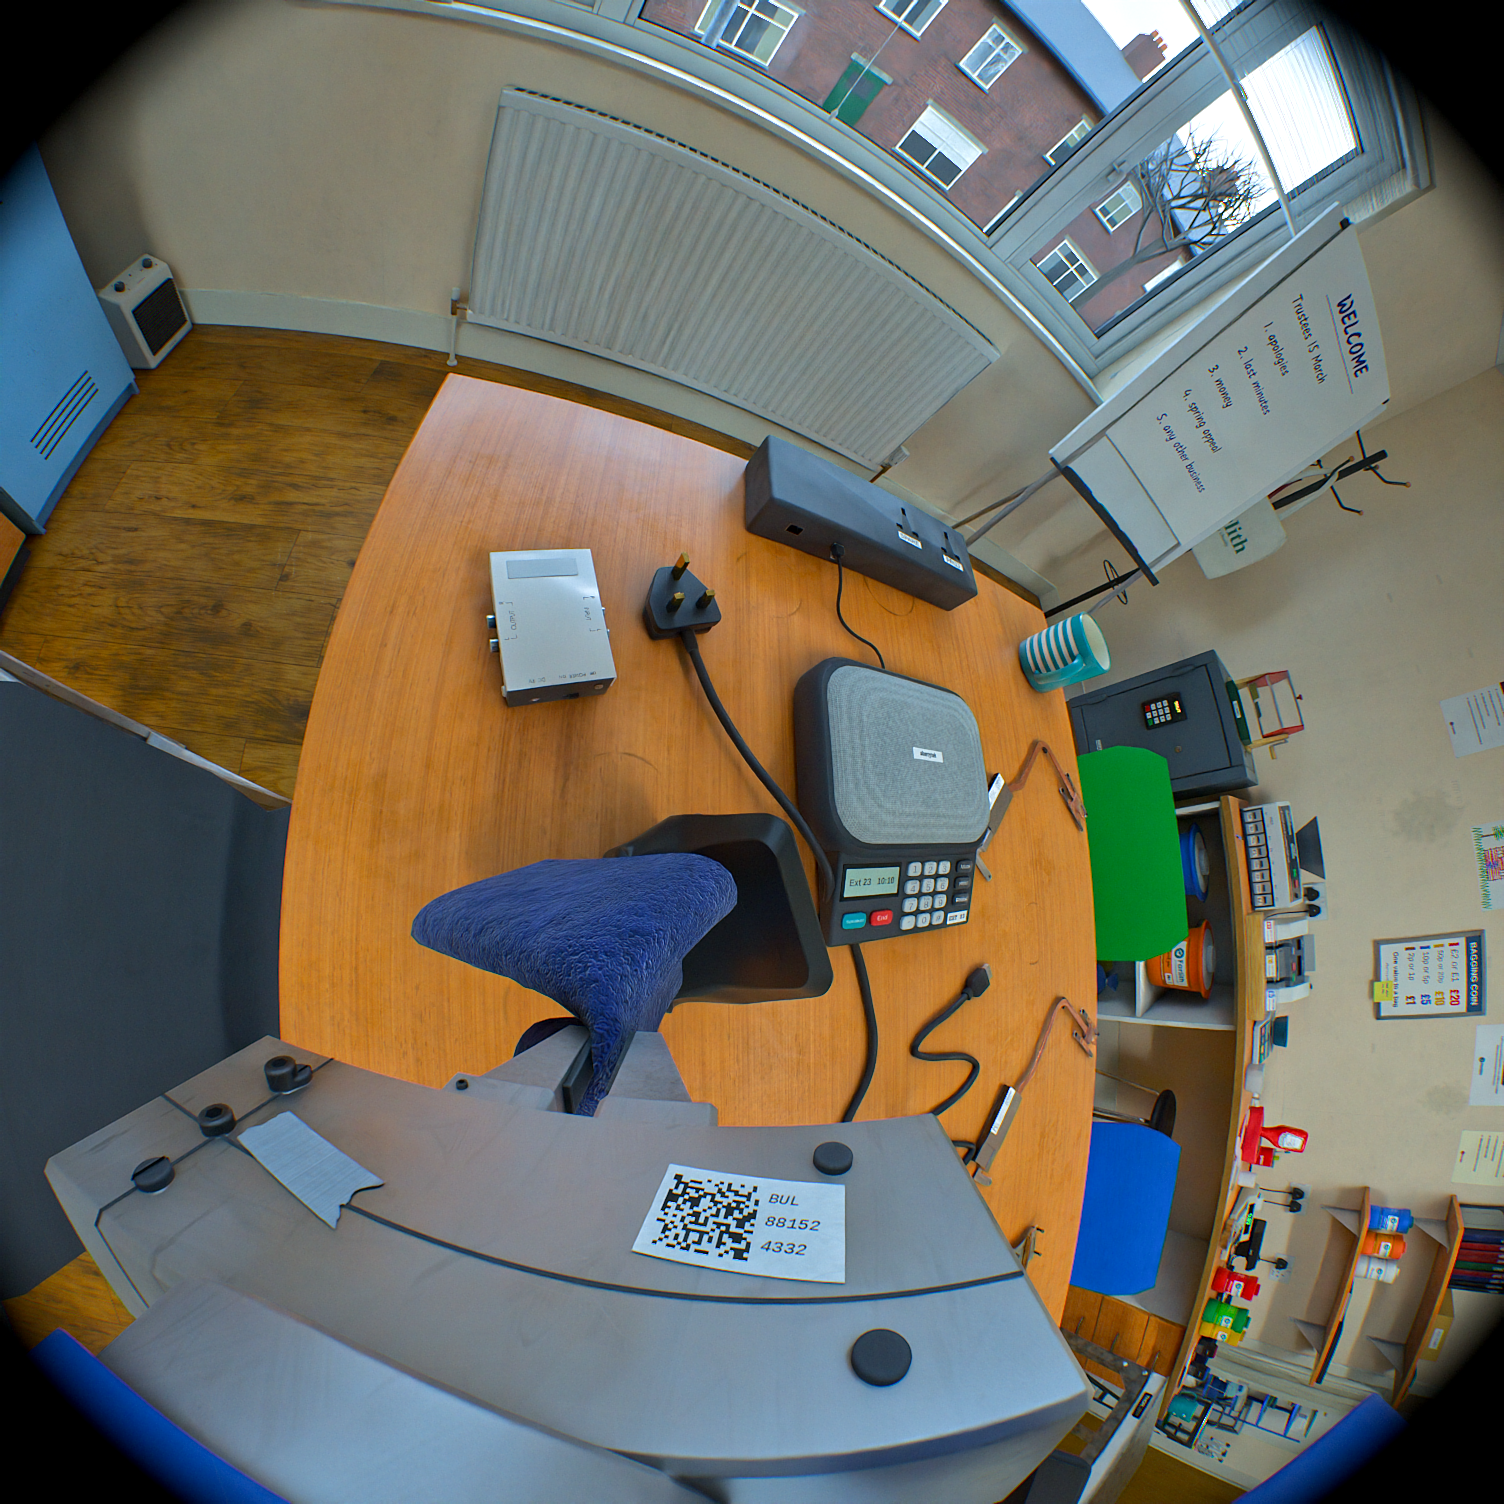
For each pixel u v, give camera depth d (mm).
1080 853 531
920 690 361
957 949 378
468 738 237
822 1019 300
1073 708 1717
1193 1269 838
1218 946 1348
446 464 259
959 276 861
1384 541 847
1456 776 652
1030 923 442
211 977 249
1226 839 1093
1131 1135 526
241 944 291
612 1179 51
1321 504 1051
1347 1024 845
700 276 850
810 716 319
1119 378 1088
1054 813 513
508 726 250
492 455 278
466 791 231
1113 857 677
